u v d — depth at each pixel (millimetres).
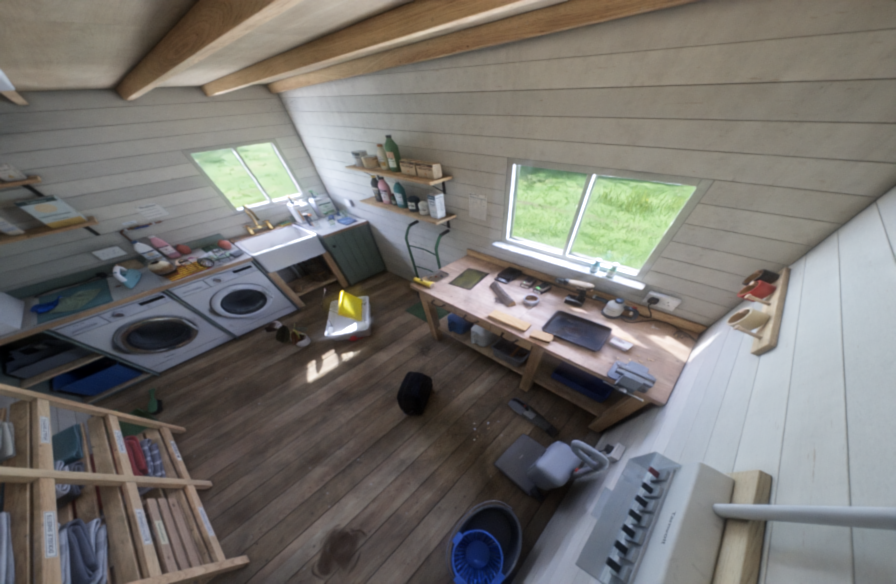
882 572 270
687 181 1048
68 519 1153
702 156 971
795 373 585
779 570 350
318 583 1316
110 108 1757
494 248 1982
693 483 488
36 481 1003
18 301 1850
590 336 1456
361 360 2387
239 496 1614
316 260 3295
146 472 1486
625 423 1507
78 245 1983
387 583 1307
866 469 344
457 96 1359
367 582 1312
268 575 1344
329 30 947
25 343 2071
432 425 1906
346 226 2765
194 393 2187
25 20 646
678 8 784
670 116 949
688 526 442
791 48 721
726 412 711
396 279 3374
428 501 1558
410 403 1739
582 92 1049
